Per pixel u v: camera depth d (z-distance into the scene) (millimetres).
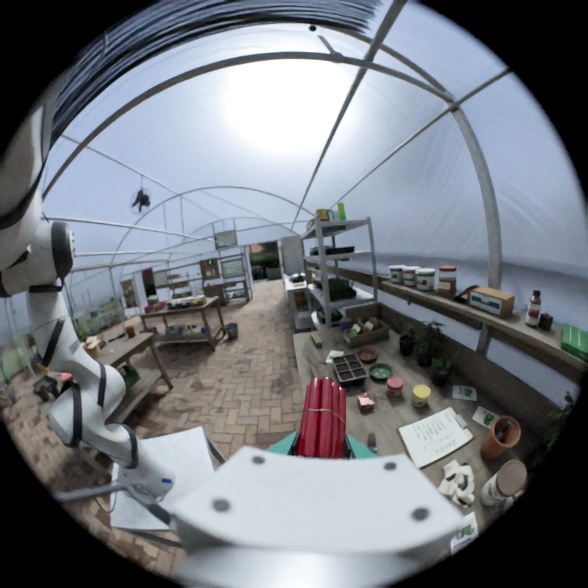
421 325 732
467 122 205
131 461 161
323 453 98
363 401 495
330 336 1099
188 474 271
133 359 2456
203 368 2265
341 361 736
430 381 492
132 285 6087
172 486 210
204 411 1428
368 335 910
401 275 843
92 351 968
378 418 430
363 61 189
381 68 196
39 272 82
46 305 109
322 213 1204
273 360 2362
